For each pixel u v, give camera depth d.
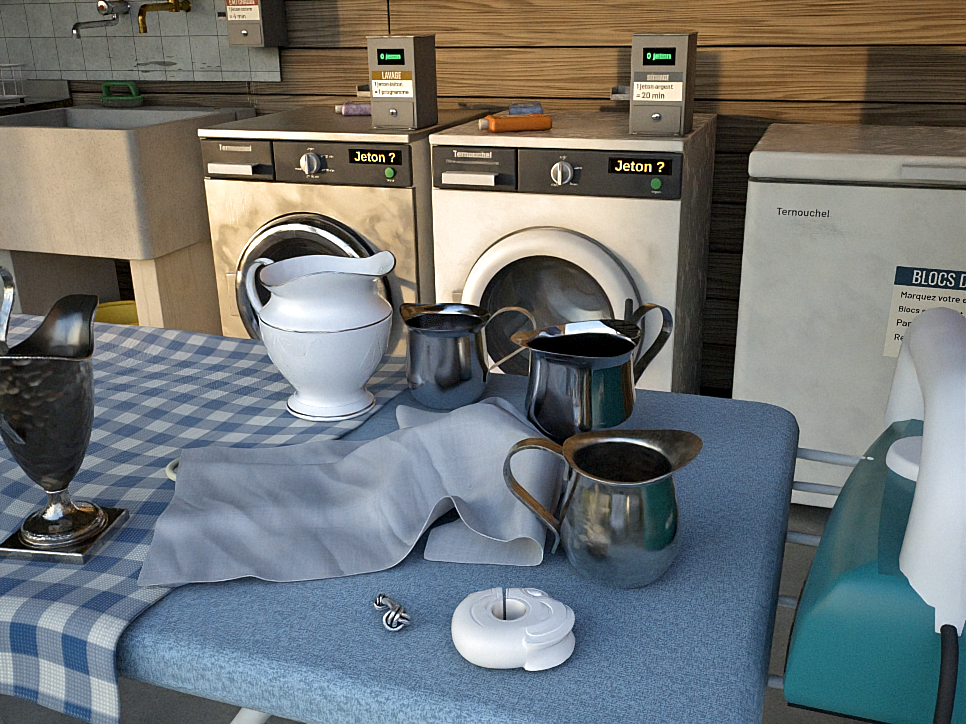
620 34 2.658
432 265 2.517
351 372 0.649
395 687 0.408
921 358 0.432
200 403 0.702
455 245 2.360
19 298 2.981
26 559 0.503
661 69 2.132
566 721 0.385
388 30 2.878
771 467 0.592
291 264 0.684
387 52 2.331
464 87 2.856
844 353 2.114
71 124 3.200
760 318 2.151
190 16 3.072
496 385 0.728
